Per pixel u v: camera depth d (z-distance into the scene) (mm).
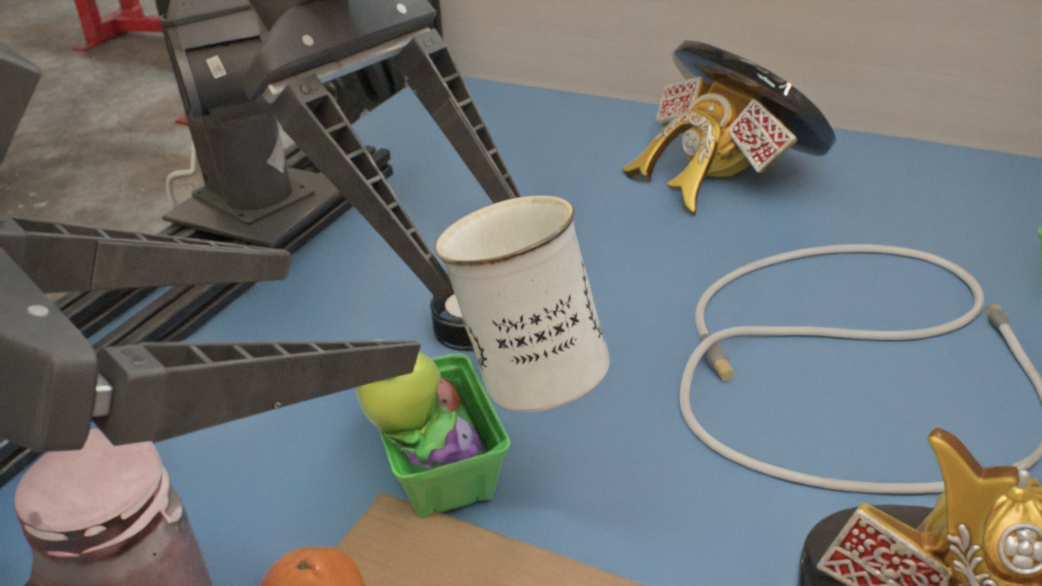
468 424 598
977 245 836
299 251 886
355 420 687
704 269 827
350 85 2549
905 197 911
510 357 485
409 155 1043
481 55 1194
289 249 873
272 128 847
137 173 2828
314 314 800
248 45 806
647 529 590
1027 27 901
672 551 575
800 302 779
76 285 379
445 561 572
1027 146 963
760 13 1010
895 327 745
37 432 275
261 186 860
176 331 768
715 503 605
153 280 400
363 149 485
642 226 893
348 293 824
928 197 909
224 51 799
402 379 568
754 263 818
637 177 974
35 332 273
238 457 661
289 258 446
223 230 851
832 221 882
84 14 3737
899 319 754
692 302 787
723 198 928
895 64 977
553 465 639
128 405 282
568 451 649
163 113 3191
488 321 477
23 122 3194
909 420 659
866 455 633
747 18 1019
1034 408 662
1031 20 896
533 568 564
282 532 603
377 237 900
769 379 701
